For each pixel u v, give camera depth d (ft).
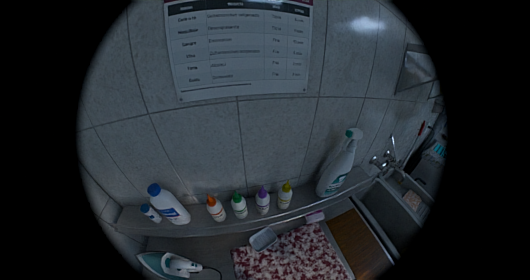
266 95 0.861
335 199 1.354
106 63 0.441
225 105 0.832
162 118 0.755
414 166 3.626
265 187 1.424
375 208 2.325
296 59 0.758
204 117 0.837
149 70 0.578
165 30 0.487
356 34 0.726
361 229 1.506
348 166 1.140
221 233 1.058
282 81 0.820
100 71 0.443
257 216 1.238
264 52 0.696
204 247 1.420
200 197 1.275
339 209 1.911
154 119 0.740
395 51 0.862
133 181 0.952
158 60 0.568
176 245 1.363
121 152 0.771
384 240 1.233
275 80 0.806
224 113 0.859
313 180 1.624
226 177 1.189
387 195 2.044
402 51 0.875
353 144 1.041
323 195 1.364
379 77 0.995
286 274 1.138
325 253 1.319
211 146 0.970
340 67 0.860
